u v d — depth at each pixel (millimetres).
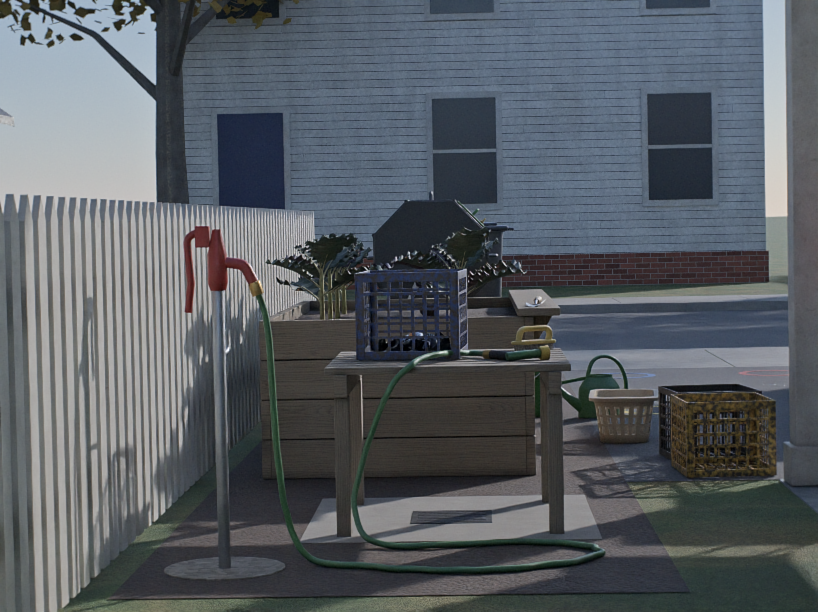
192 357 6682
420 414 6957
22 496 4126
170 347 6163
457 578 4982
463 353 5883
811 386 6536
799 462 6529
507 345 6934
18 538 4095
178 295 6349
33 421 4242
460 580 4953
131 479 5426
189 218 6666
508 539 5472
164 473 6047
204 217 7058
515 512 6066
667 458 7366
